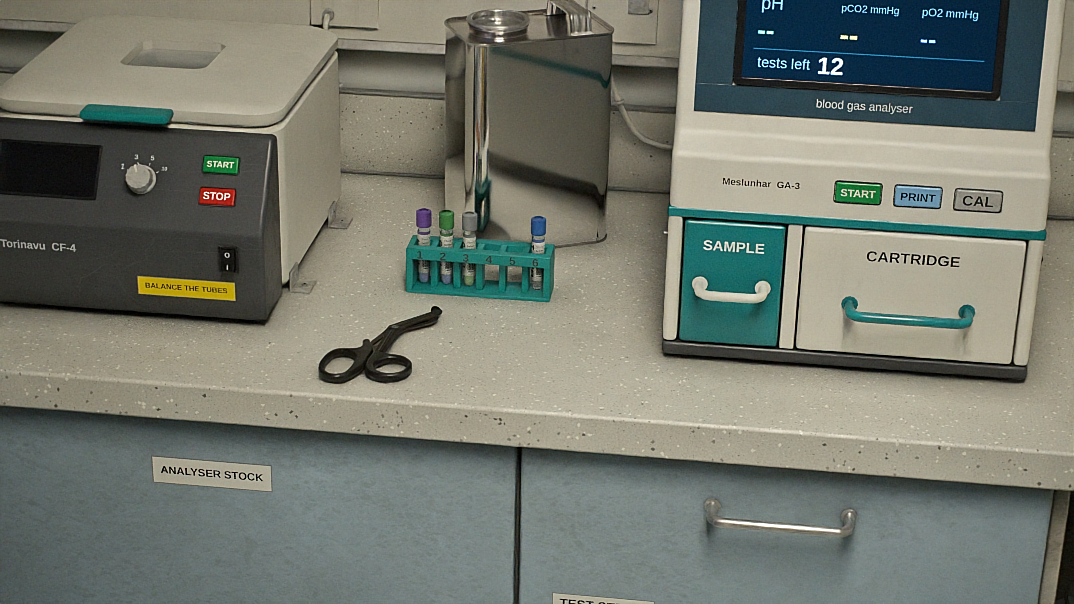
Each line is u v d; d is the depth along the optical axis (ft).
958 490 6.090
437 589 6.472
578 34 7.001
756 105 6.171
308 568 6.502
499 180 7.072
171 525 6.503
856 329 6.301
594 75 7.045
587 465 6.218
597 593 6.401
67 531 6.564
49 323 6.589
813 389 6.265
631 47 7.492
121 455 6.420
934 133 6.130
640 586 6.370
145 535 6.531
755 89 6.161
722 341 6.377
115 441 6.401
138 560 6.574
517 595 6.520
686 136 6.207
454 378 6.282
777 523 6.091
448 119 7.180
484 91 6.919
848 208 6.149
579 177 7.183
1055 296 6.963
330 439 6.298
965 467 5.979
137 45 7.084
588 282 6.988
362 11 7.547
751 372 6.365
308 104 6.943
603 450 6.112
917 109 6.115
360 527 6.414
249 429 6.321
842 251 6.202
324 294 6.848
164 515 6.491
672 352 6.423
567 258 7.180
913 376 6.364
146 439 6.384
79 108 6.593
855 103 6.134
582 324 6.670
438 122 7.800
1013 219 6.096
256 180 6.477
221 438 6.347
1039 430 6.045
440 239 6.840
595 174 7.201
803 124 6.172
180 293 6.560
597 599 6.408
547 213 7.194
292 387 6.202
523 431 6.120
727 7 6.116
